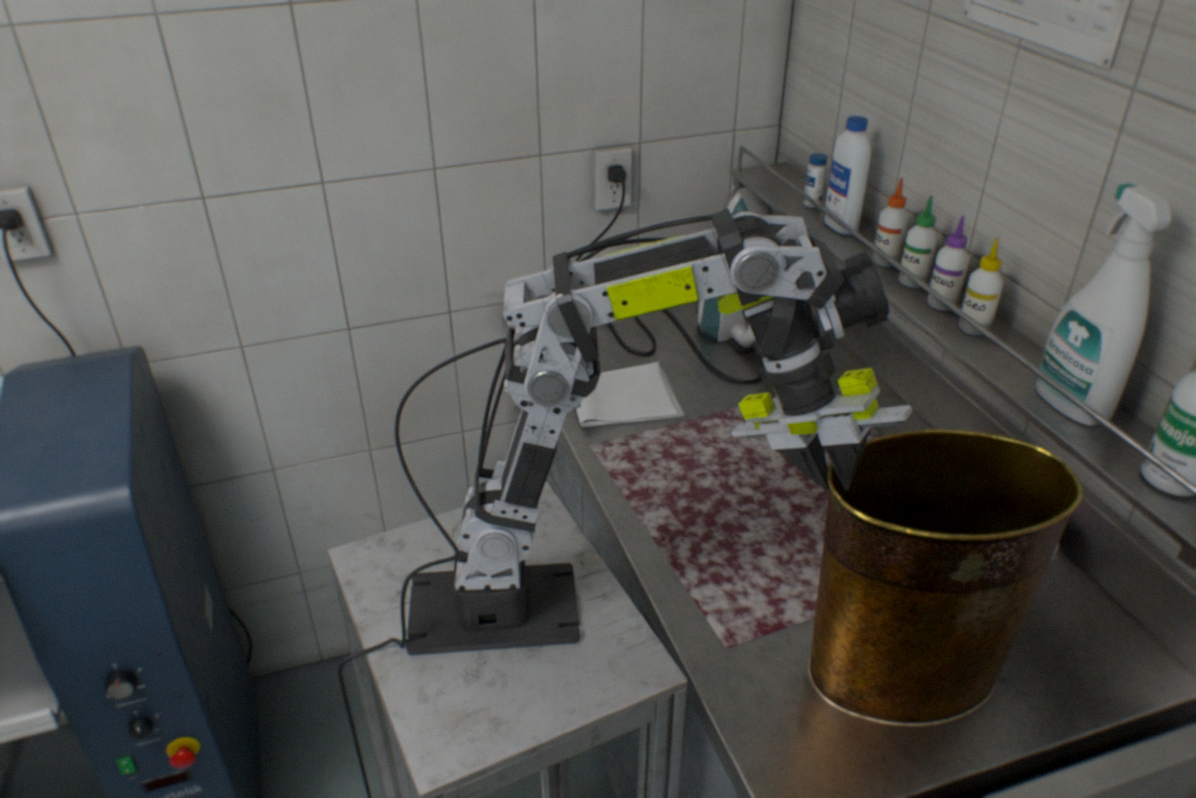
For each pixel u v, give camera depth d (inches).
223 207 64.17
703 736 47.95
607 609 46.77
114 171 60.74
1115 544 48.09
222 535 78.75
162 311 66.75
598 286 35.41
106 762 61.07
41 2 54.55
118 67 57.59
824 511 54.64
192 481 75.04
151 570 54.98
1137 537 47.08
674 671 43.62
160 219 63.29
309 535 81.65
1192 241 41.68
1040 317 51.35
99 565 53.86
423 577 48.13
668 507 55.03
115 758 61.13
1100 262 46.78
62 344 65.74
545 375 37.02
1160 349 44.35
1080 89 45.94
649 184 73.61
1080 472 50.67
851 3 62.43
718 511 54.72
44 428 55.84
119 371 59.46
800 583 49.99
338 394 74.97
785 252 34.42
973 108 53.32
